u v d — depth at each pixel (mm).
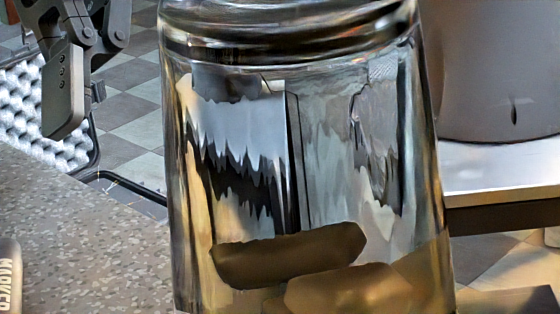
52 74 412
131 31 3465
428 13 953
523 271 1926
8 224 439
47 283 392
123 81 3039
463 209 882
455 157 932
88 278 394
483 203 877
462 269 1956
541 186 871
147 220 432
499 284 1895
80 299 380
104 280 391
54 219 440
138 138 2652
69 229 431
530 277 1905
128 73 3097
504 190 872
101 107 2870
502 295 1323
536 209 884
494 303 1309
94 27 453
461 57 942
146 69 3113
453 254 2008
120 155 2568
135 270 396
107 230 427
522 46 930
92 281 391
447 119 959
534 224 891
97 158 2200
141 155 2558
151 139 2639
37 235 428
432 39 960
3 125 2015
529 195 875
